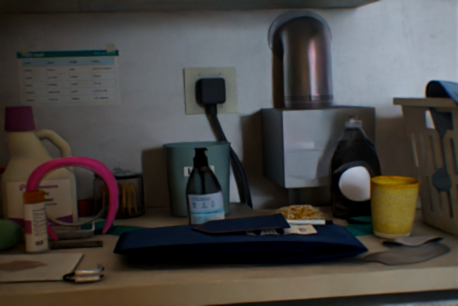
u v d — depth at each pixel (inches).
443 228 56.88
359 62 74.89
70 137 72.12
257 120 74.21
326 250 49.40
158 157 73.37
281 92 74.22
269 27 73.42
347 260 48.64
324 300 49.01
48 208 59.07
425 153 61.93
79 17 71.09
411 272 45.87
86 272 44.80
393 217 54.39
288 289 45.01
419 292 50.18
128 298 43.86
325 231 51.23
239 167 72.88
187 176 66.08
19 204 58.69
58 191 59.14
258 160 74.63
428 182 61.90
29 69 70.89
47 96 71.35
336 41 74.39
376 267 46.56
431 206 61.89
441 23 75.53
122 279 45.55
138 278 45.68
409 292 50.25
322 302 48.58
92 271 44.95
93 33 71.40
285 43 70.67
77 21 71.11
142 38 72.02
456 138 52.03
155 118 72.95
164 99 72.87
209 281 44.53
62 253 52.74
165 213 69.20
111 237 58.69
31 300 43.17
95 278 45.11
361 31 74.60
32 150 59.07
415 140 58.87
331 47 74.38
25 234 53.30
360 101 75.31
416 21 75.19
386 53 75.14
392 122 75.94
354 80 75.01
